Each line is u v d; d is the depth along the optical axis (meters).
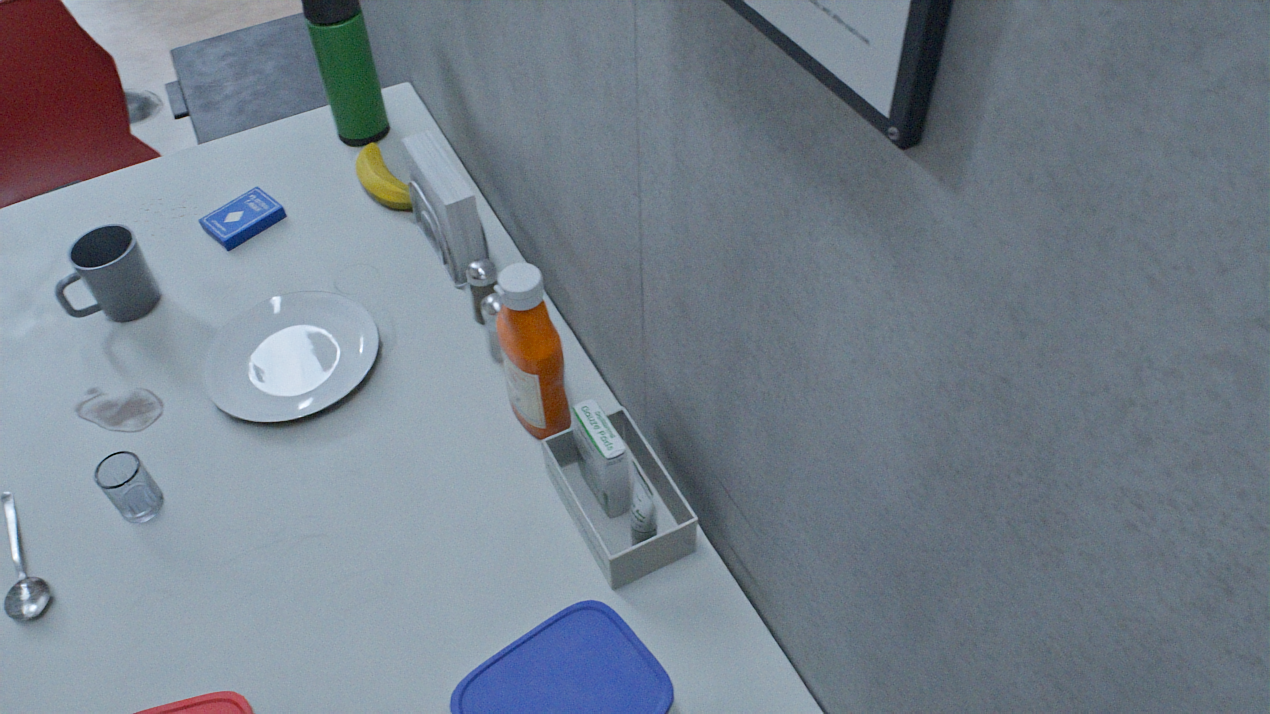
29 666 0.839
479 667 0.778
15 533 0.923
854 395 0.567
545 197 1.020
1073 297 0.375
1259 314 0.300
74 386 1.068
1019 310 0.407
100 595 0.889
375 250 1.214
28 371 1.084
